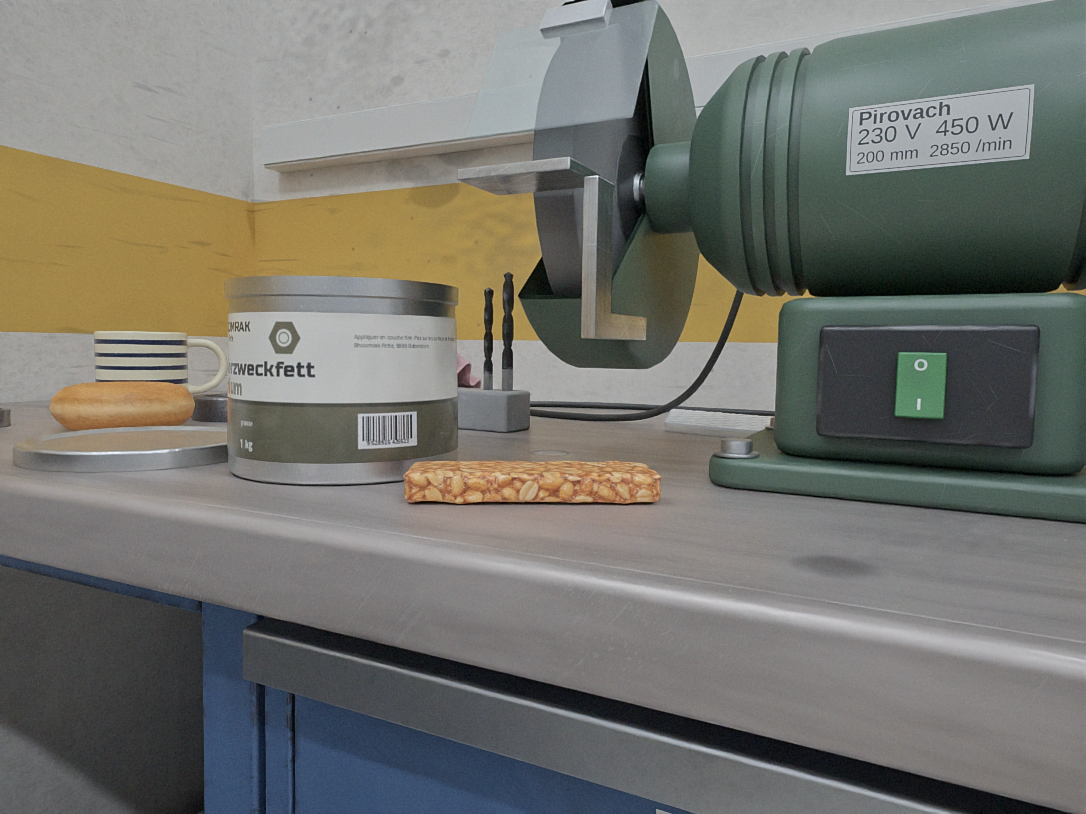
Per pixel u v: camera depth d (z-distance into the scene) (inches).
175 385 24.55
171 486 14.77
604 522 12.20
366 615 11.03
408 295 15.28
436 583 10.42
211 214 43.38
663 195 18.00
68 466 16.20
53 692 36.73
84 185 36.86
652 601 9.00
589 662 9.43
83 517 13.97
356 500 13.65
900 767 7.89
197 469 16.76
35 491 14.66
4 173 33.72
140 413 22.86
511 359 25.12
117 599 39.38
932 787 8.68
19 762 35.53
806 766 9.04
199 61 42.28
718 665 8.68
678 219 18.26
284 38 44.16
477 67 38.46
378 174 41.71
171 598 16.00
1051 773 7.27
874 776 8.87
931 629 7.79
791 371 15.37
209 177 43.16
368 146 39.95
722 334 26.18
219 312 44.17
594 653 9.39
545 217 16.46
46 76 35.13
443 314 16.32
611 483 13.43
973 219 14.02
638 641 9.11
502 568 9.97
